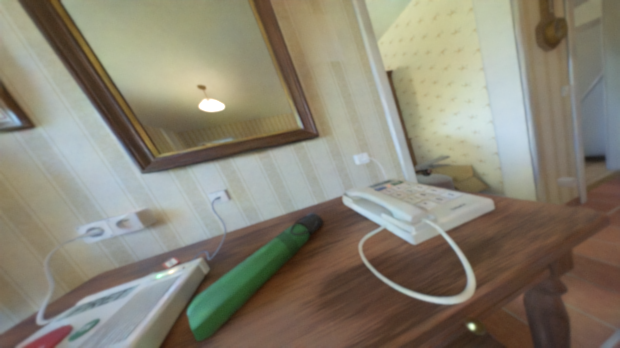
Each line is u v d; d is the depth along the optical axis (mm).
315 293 157
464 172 1200
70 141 326
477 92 970
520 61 640
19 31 294
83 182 336
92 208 344
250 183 422
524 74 647
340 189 492
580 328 411
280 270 203
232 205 416
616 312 424
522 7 623
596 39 1085
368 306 132
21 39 296
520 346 406
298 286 171
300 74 430
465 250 164
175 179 378
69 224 337
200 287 208
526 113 683
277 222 372
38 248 328
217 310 135
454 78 1044
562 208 191
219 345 130
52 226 330
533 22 646
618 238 621
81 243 345
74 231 340
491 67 716
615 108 1025
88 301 196
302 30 421
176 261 295
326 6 432
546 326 229
